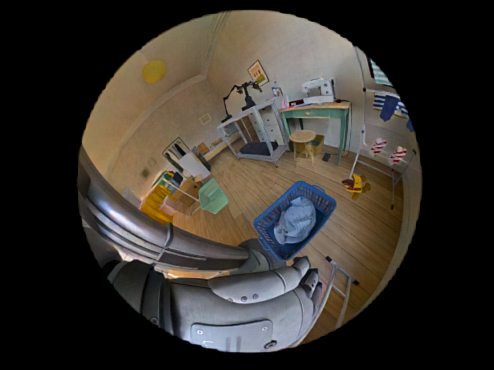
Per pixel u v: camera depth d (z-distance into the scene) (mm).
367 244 244
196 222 1323
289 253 551
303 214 594
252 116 1582
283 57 516
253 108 797
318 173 937
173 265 188
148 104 1259
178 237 228
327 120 887
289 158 1372
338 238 439
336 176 779
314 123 1110
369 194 435
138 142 1746
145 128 1726
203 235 1073
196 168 2159
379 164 450
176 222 1610
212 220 1205
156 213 561
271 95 1291
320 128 1082
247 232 875
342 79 305
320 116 650
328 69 324
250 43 453
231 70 1221
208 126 3037
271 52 513
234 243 838
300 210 618
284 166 1302
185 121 2501
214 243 390
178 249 209
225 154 2999
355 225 404
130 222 106
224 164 2400
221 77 1596
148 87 724
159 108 1718
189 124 2632
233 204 1247
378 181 403
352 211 485
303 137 793
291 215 620
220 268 375
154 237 157
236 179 1636
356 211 459
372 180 464
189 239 267
